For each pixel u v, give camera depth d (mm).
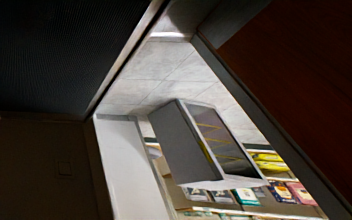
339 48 755
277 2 946
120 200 1944
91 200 768
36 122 993
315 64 816
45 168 851
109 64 612
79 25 504
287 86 900
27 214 749
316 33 816
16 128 977
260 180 1651
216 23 1245
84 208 753
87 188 795
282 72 919
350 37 730
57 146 910
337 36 760
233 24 1143
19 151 903
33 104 857
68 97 787
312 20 828
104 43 545
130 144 2292
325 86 787
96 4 453
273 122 981
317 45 812
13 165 865
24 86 750
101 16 477
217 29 1237
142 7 450
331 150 766
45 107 870
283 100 912
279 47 933
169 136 2116
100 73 651
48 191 795
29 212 753
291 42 891
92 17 482
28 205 767
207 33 1304
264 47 992
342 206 755
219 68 1250
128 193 1979
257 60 1020
